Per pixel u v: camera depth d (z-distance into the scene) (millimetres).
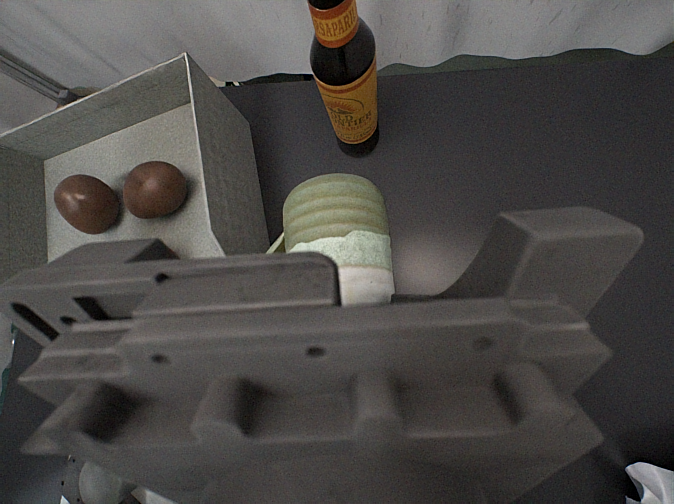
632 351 260
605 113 286
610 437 257
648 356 257
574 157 288
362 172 341
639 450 251
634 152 276
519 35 285
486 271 54
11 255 319
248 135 374
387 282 163
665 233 264
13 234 325
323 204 163
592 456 259
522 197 296
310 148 361
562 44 289
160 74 280
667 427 248
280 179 367
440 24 279
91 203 292
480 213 304
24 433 425
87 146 358
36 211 353
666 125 272
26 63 423
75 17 327
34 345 440
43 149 352
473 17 280
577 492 259
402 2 268
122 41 367
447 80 328
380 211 177
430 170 322
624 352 261
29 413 427
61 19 324
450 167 317
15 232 327
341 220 159
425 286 310
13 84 430
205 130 265
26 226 339
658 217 266
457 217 309
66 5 314
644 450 250
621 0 246
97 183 300
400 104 339
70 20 327
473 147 313
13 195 333
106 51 372
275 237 360
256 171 373
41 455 413
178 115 328
